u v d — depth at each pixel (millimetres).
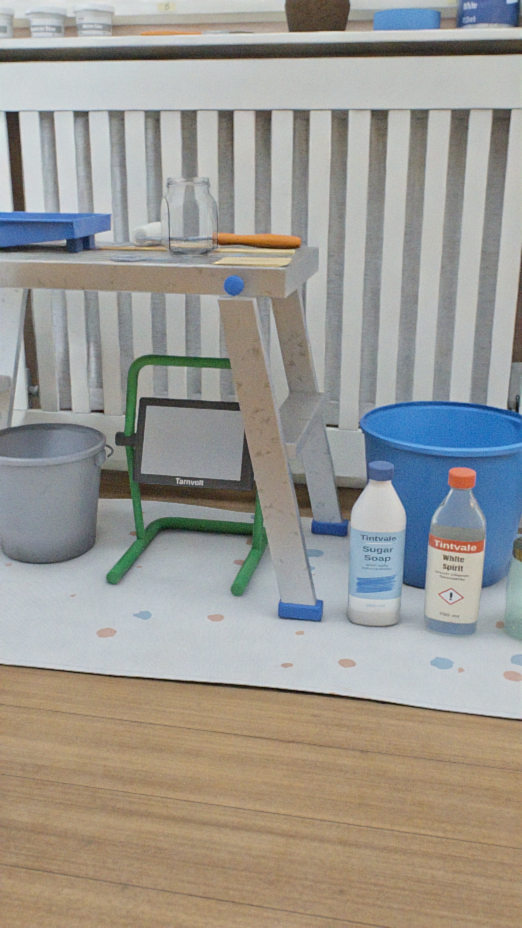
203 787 992
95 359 1841
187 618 1347
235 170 1590
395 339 1625
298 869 879
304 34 1487
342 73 1505
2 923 815
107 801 970
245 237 1435
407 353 1716
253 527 1522
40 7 1625
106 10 1608
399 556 1294
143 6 1675
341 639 1291
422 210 1627
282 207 1594
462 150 1584
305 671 1210
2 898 843
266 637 1296
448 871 877
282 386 1694
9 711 1125
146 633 1305
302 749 1056
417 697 1152
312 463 1607
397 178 1541
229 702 1146
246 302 1213
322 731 1089
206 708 1133
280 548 1315
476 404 1570
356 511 1282
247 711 1127
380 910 832
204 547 1591
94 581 1463
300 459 1729
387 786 995
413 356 1710
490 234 1621
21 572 1491
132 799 973
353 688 1169
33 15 1638
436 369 1709
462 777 1010
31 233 1344
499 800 974
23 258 1300
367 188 1559
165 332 1799
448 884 862
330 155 1629
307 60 1509
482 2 1461
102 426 1790
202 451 1473
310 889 855
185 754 1046
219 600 1402
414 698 1150
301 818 946
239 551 1575
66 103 1610
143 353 1729
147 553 1566
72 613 1360
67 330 1839
